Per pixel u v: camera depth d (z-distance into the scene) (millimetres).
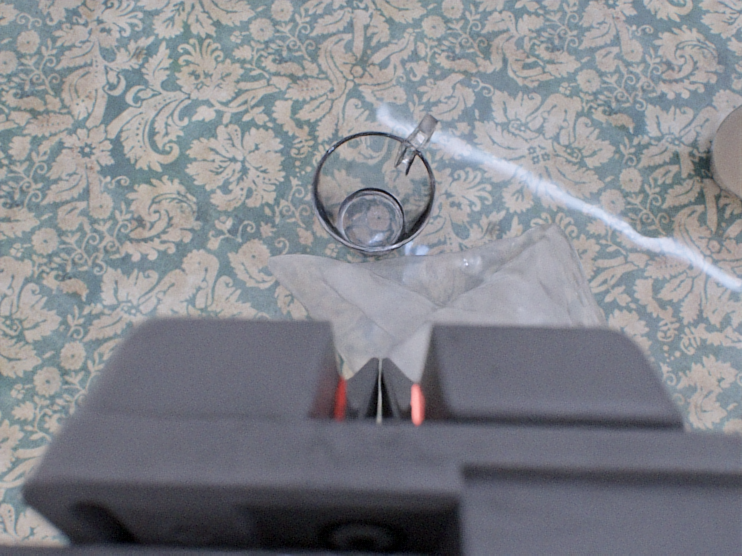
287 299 271
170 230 275
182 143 283
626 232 283
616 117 294
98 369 262
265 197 280
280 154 284
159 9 296
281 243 276
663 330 275
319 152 285
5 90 284
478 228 281
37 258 270
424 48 297
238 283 271
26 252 270
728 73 301
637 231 284
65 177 278
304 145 285
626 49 302
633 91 297
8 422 256
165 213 276
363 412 83
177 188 279
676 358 273
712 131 295
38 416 257
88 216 275
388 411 100
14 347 262
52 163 279
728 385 272
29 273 269
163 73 289
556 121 293
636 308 277
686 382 271
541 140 291
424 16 301
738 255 284
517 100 294
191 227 275
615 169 289
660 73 300
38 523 249
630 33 304
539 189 286
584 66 299
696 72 301
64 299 267
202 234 275
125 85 287
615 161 290
